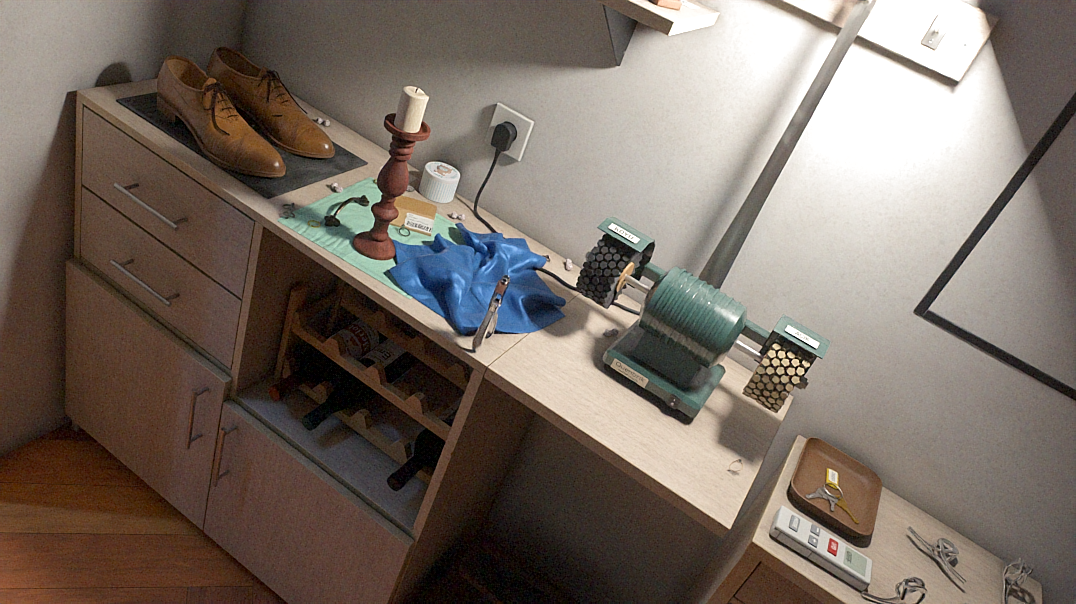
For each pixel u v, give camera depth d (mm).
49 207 1539
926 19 1069
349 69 1609
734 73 1238
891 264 1223
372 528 1419
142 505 1799
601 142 1392
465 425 1252
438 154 1574
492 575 1546
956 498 1302
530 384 1173
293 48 1662
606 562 1739
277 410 1526
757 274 1336
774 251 1307
